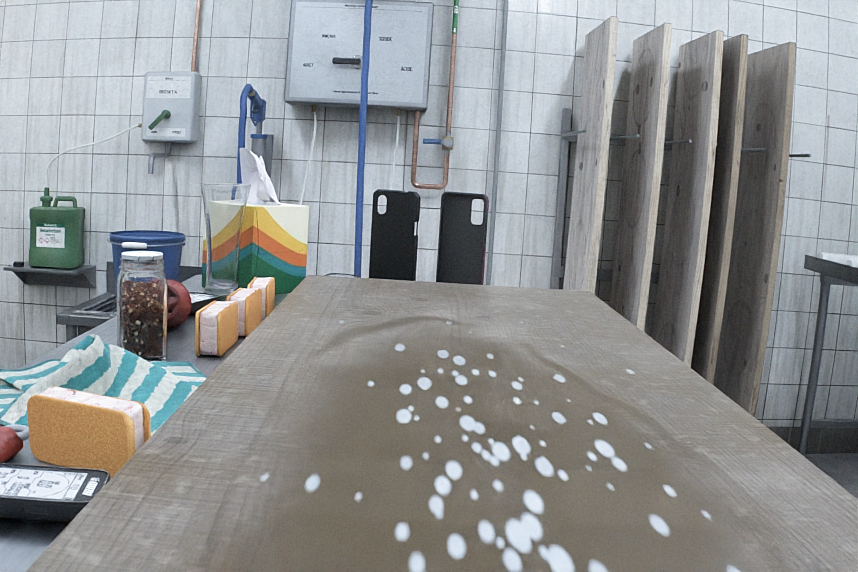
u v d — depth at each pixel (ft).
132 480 1.320
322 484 1.379
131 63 9.749
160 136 9.564
